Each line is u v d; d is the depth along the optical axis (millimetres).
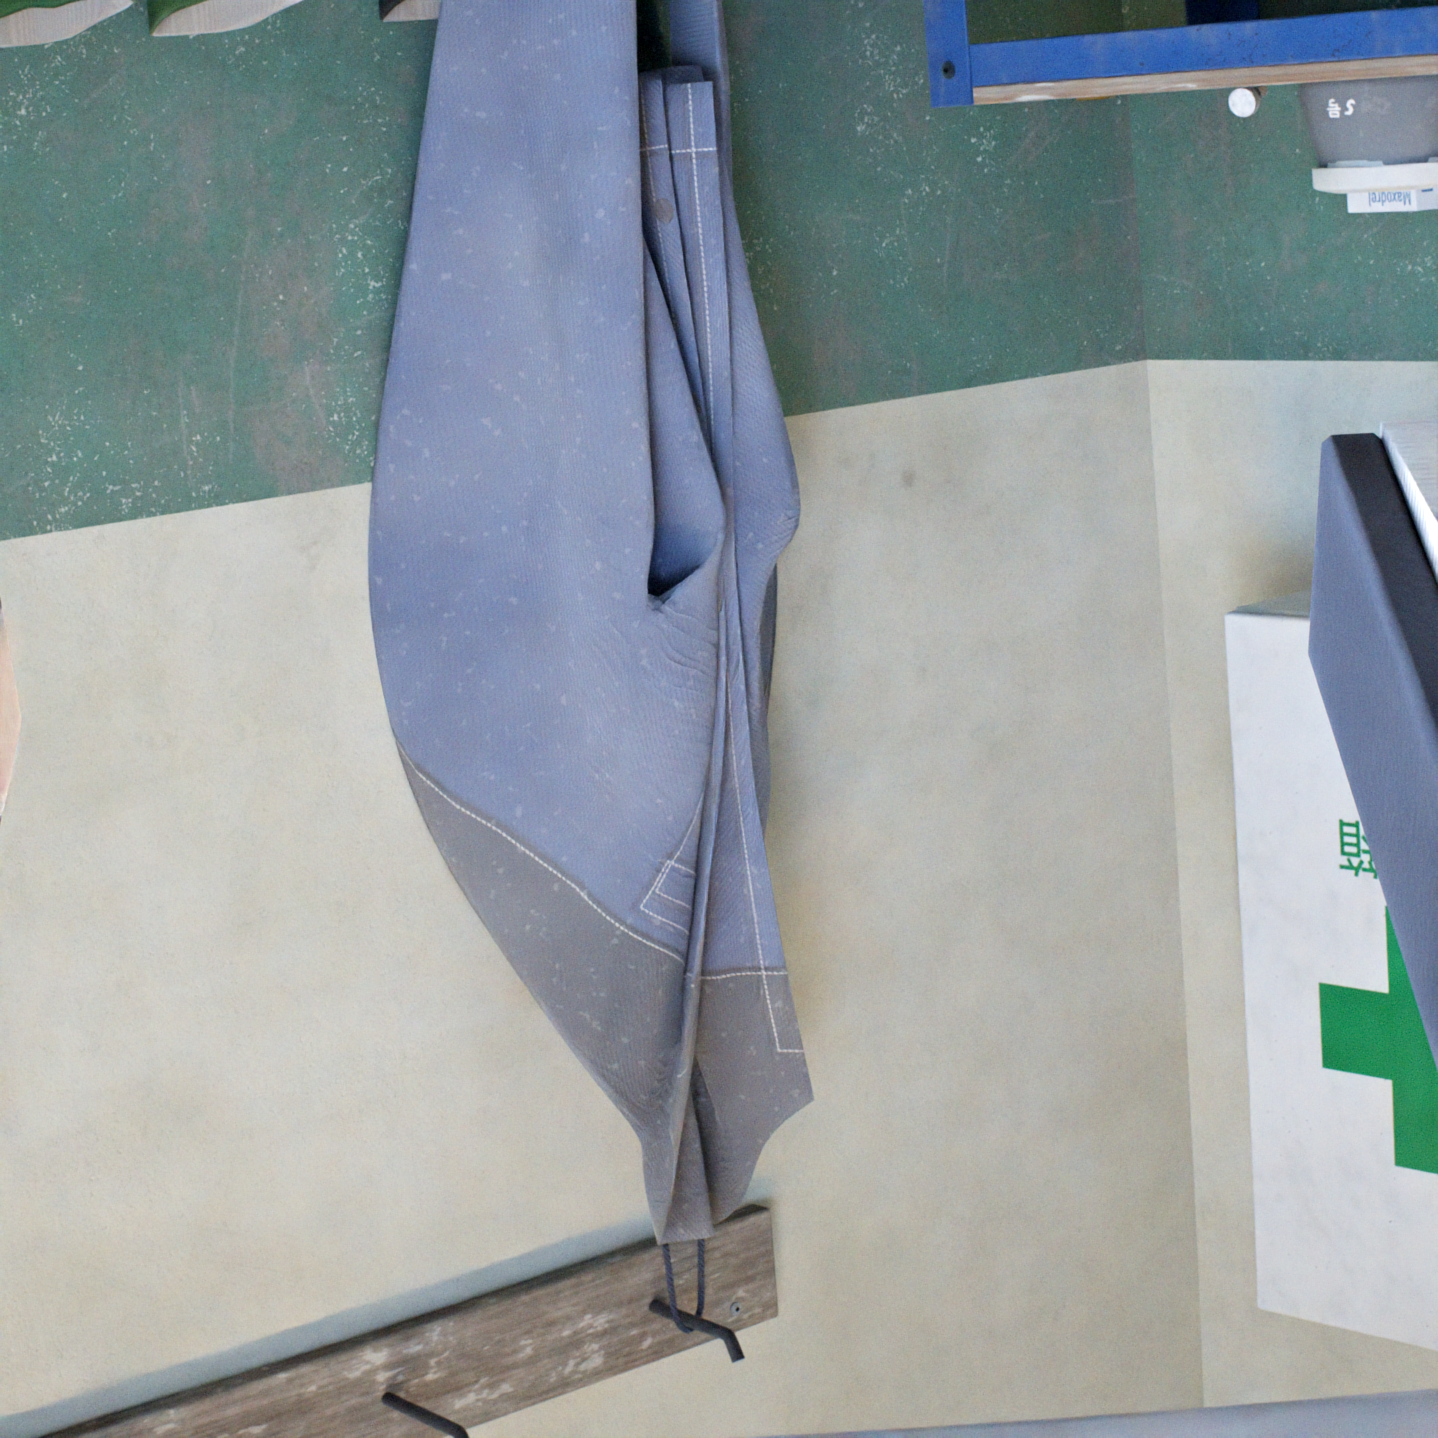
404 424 2173
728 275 2170
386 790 2186
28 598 2018
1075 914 2592
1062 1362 2600
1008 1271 2558
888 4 2447
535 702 2194
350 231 2159
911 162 2464
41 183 2017
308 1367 2131
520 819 2202
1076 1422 52
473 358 2170
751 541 2166
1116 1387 2640
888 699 2462
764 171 2376
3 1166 2013
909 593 2473
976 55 2302
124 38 2050
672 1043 2241
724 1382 2380
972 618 2514
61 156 2025
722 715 2168
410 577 2181
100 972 2054
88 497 2043
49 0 1884
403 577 2179
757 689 2188
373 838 2181
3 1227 2013
